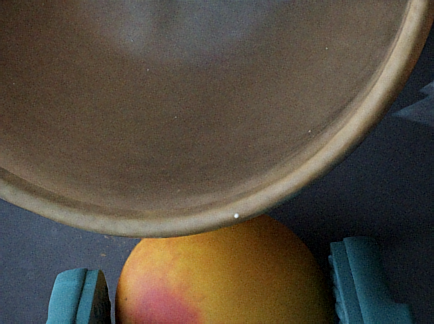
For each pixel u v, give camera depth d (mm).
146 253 260
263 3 257
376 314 230
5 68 248
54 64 257
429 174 272
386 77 186
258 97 249
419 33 182
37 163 226
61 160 231
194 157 239
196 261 251
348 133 191
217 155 238
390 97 187
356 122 190
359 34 237
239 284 248
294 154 205
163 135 248
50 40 259
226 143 242
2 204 315
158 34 263
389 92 186
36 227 314
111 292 312
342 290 242
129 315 259
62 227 311
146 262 258
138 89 258
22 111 242
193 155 240
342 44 240
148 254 259
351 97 222
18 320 326
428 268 280
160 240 260
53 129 242
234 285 248
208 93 255
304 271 258
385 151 274
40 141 235
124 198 218
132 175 231
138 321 257
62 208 215
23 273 320
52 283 318
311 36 248
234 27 259
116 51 262
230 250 253
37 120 242
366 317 229
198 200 210
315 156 195
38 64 255
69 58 259
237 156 234
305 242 288
